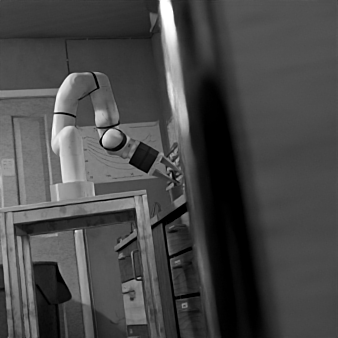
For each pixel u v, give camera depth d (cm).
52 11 391.9
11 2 373.6
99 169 412.8
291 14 36.8
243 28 36.8
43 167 404.1
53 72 422.3
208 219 33.8
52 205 181.6
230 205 33.9
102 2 389.7
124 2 393.8
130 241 281.6
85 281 390.1
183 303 207.5
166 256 224.8
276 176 34.7
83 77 207.0
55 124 212.8
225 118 35.1
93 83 208.6
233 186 34.2
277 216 34.2
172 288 222.3
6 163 397.9
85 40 434.7
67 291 346.3
